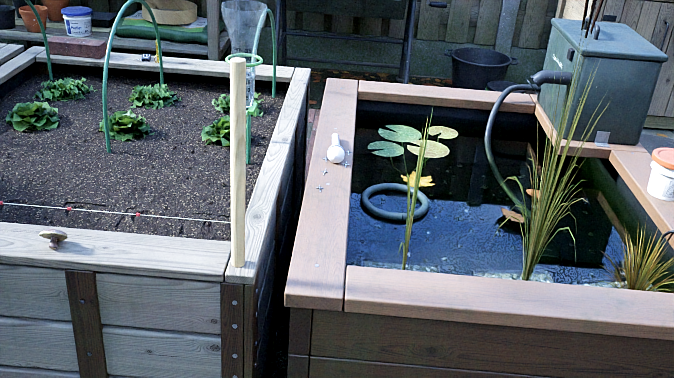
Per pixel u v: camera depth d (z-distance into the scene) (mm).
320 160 1845
